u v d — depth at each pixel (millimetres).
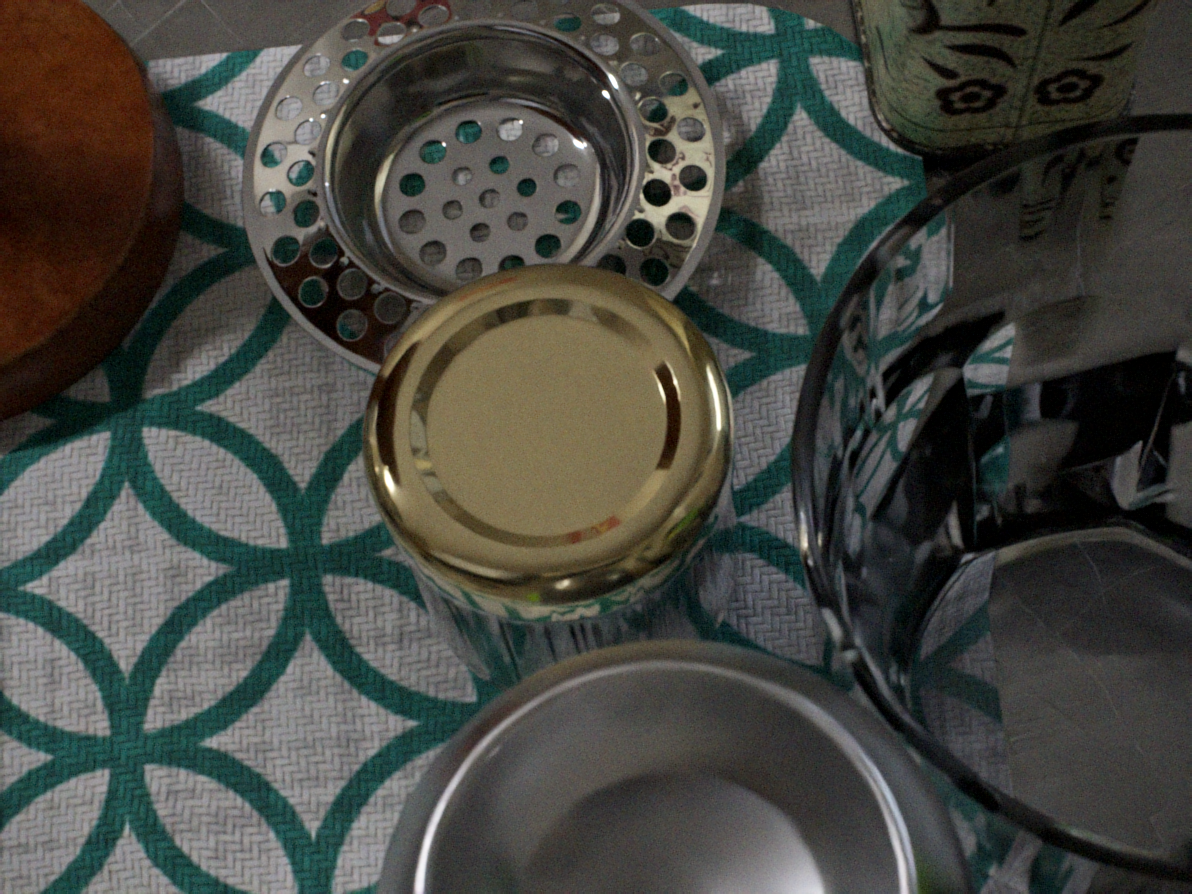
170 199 394
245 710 372
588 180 399
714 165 389
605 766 234
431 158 404
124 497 386
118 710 373
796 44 407
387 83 398
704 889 232
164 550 382
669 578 328
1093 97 387
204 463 387
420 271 395
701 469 325
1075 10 364
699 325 390
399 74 398
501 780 230
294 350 393
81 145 390
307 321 384
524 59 400
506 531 324
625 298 334
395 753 368
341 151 394
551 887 232
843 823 228
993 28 366
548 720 231
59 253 384
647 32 398
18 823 368
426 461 328
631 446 327
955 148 396
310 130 407
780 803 233
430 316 336
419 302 380
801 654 370
